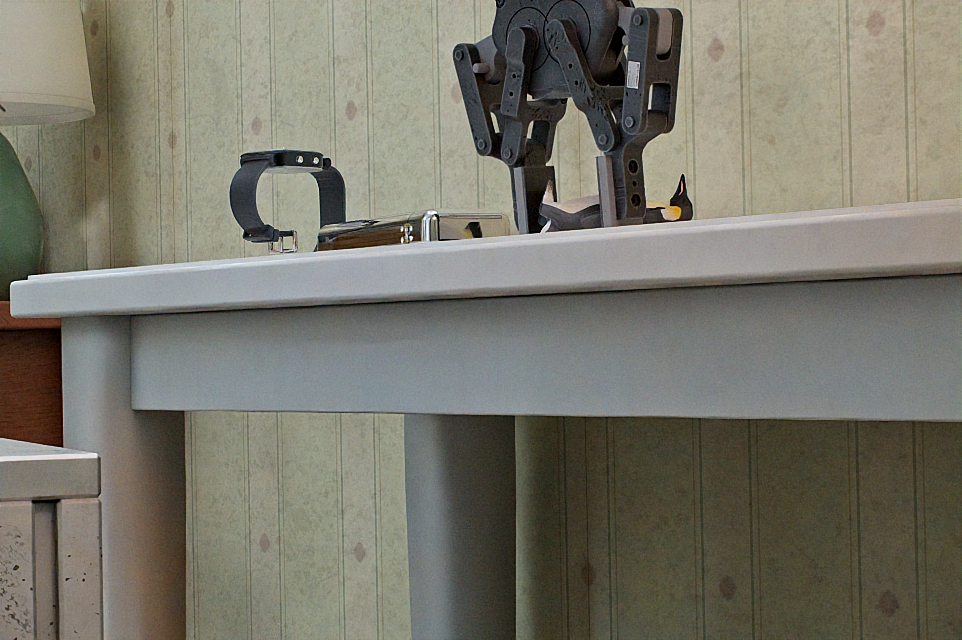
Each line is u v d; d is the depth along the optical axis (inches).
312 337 46.47
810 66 53.13
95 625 32.46
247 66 72.06
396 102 65.86
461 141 63.49
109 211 79.03
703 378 37.54
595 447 59.16
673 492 56.86
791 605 53.72
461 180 63.50
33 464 32.19
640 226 36.97
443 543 58.32
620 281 36.79
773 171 54.08
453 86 63.75
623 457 58.31
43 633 32.47
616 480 58.53
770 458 54.23
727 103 55.28
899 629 51.12
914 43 50.66
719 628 55.62
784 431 53.86
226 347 49.04
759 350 36.53
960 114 49.66
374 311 44.78
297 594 70.05
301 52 69.67
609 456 58.73
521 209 44.73
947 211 31.50
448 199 63.97
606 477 58.83
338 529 68.30
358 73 67.33
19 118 79.16
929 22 50.32
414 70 65.17
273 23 70.88
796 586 53.59
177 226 75.47
